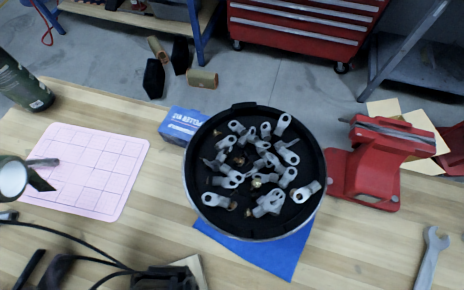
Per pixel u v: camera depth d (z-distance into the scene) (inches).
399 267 18.02
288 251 18.40
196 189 15.42
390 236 19.04
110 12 75.37
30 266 17.13
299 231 19.09
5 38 81.05
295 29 62.36
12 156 10.76
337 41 61.06
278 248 18.51
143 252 18.39
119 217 19.60
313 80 72.86
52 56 77.03
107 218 19.43
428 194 20.66
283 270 17.80
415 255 18.41
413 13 67.33
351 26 56.57
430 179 21.30
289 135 17.43
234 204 14.61
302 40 64.87
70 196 20.26
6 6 89.69
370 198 18.26
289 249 18.47
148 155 22.23
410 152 16.55
